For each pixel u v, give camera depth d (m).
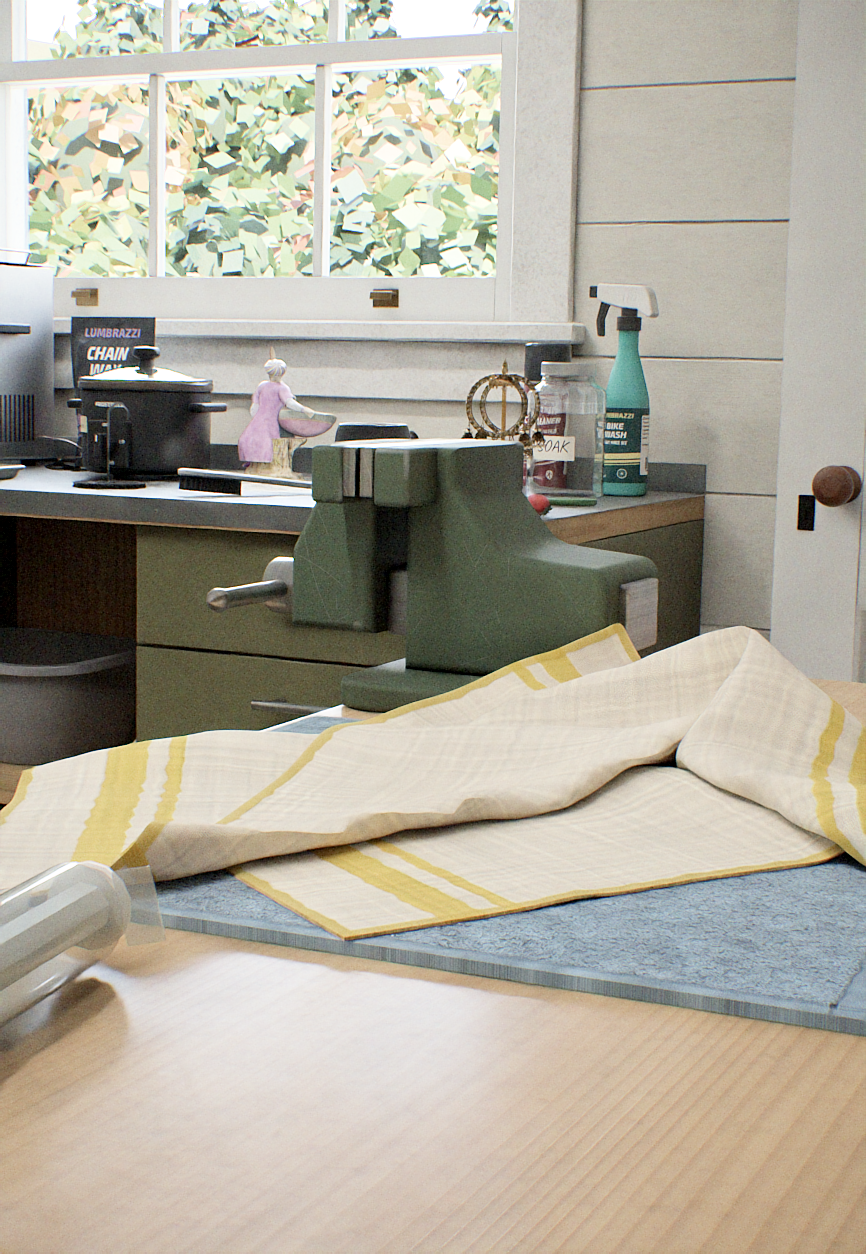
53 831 0.635
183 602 2.327
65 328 2.983
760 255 2.537
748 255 2.544
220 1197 0.372
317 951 0.530
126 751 0.726
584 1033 0.469
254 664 2.292
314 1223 0.362
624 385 2.483
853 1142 0.406
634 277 2.616
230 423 2.924
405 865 0.602
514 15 2.743
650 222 2.600
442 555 0.920
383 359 2.780
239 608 2.293
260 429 2.630
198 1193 0.374
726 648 0.776
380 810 0.626
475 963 0.511
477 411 2.741
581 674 0.878
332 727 0.770
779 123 2.507
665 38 2.561
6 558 3.089
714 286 2.569
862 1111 0.423
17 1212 0.363
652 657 0.794
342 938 0.526
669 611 2.500
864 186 2.306
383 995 0.494
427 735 0.759
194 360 2.921
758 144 2.522
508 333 2.658
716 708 0.711
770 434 2.557
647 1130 0.409
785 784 0.640
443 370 2.740
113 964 0.514
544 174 2.637
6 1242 0.351
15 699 2.651
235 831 0.586
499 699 0.858
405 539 0.971
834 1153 0.400
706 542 2.613
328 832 0.607
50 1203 0.368
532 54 2.626
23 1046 0.451
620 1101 0.425
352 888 0.574
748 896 0.580
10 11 3.122
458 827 0.653
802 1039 0.468
